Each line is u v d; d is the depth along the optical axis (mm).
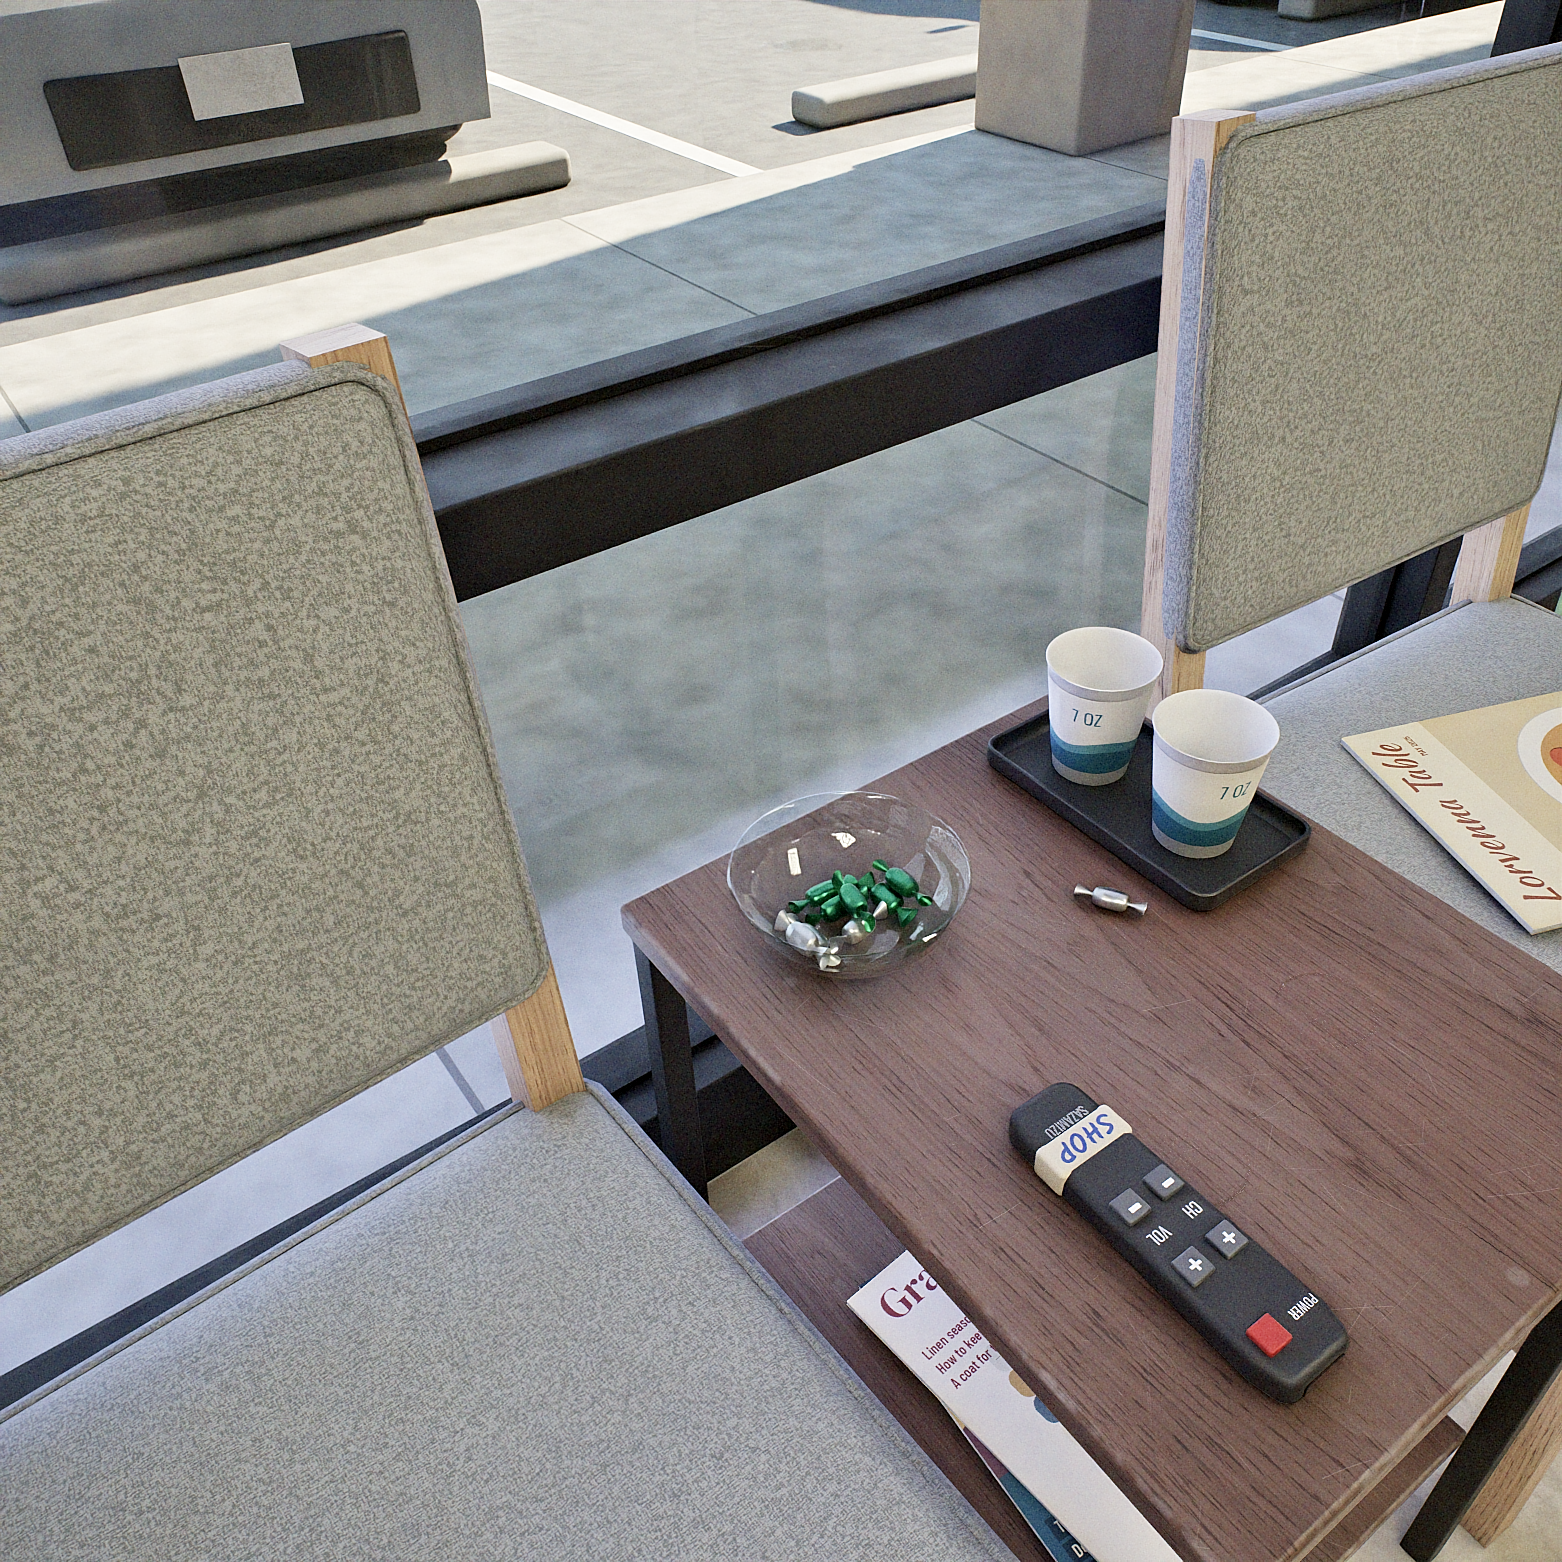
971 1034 718
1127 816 846
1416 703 1059
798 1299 1004
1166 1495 534
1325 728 1031
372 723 604
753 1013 734
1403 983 737
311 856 609
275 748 579
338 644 579
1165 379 884
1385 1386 565
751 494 857
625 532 813
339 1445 636
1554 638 1126
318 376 540
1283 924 774
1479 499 1077
